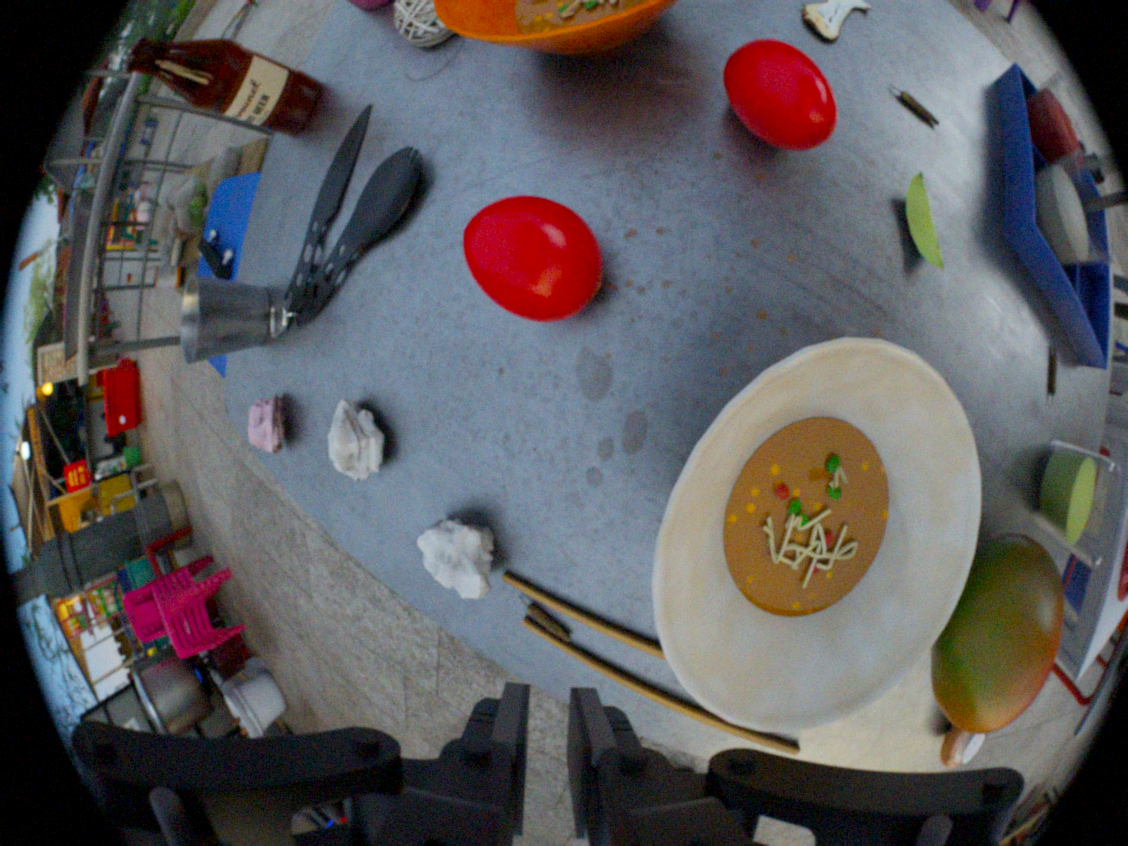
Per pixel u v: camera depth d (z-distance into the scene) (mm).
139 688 640
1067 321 84
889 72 118
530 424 211
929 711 161
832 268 157
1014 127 70
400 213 206
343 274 235
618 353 193
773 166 157
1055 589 61
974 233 120
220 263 373
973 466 94
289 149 241
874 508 151
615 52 166
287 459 282
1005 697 67
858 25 115
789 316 168
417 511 242
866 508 152
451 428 225
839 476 155
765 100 115
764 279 169
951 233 128
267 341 272
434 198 208
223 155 556
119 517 1031
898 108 123
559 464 210
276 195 251
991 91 79
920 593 121
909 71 111
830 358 114
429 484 236
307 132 233
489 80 187
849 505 155
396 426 237
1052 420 108
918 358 97
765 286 169
